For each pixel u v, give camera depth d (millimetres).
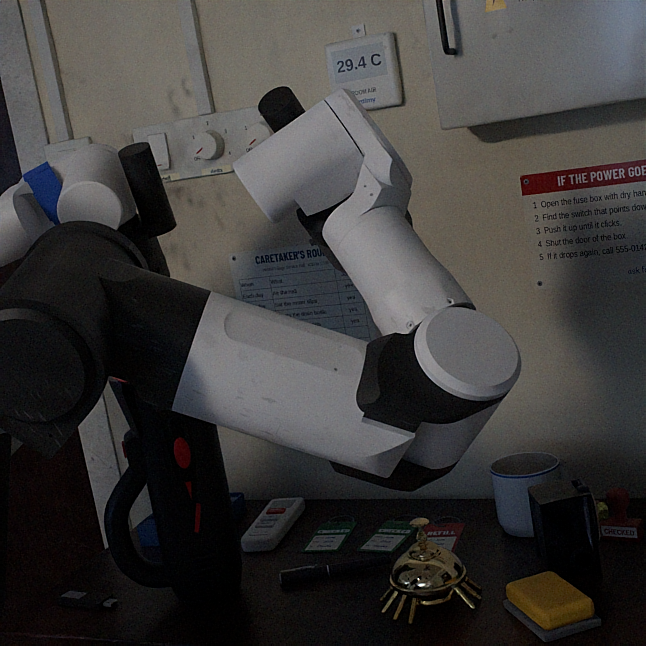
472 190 1375
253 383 708
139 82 1535
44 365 658
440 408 707
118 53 1538
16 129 1635
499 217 1369
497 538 1315
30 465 2011
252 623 1198
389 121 1398
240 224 1525
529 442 1427
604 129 1291
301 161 880
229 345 708
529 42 1207
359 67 1377
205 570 1250
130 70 1537
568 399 1391
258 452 1607
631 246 1309
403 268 811
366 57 1370
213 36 1471
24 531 2059
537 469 1354
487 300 1403
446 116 1267
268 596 1261
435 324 739
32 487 2023
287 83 1443
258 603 1247
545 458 1342
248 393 710
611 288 1333
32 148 1632
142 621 1252
